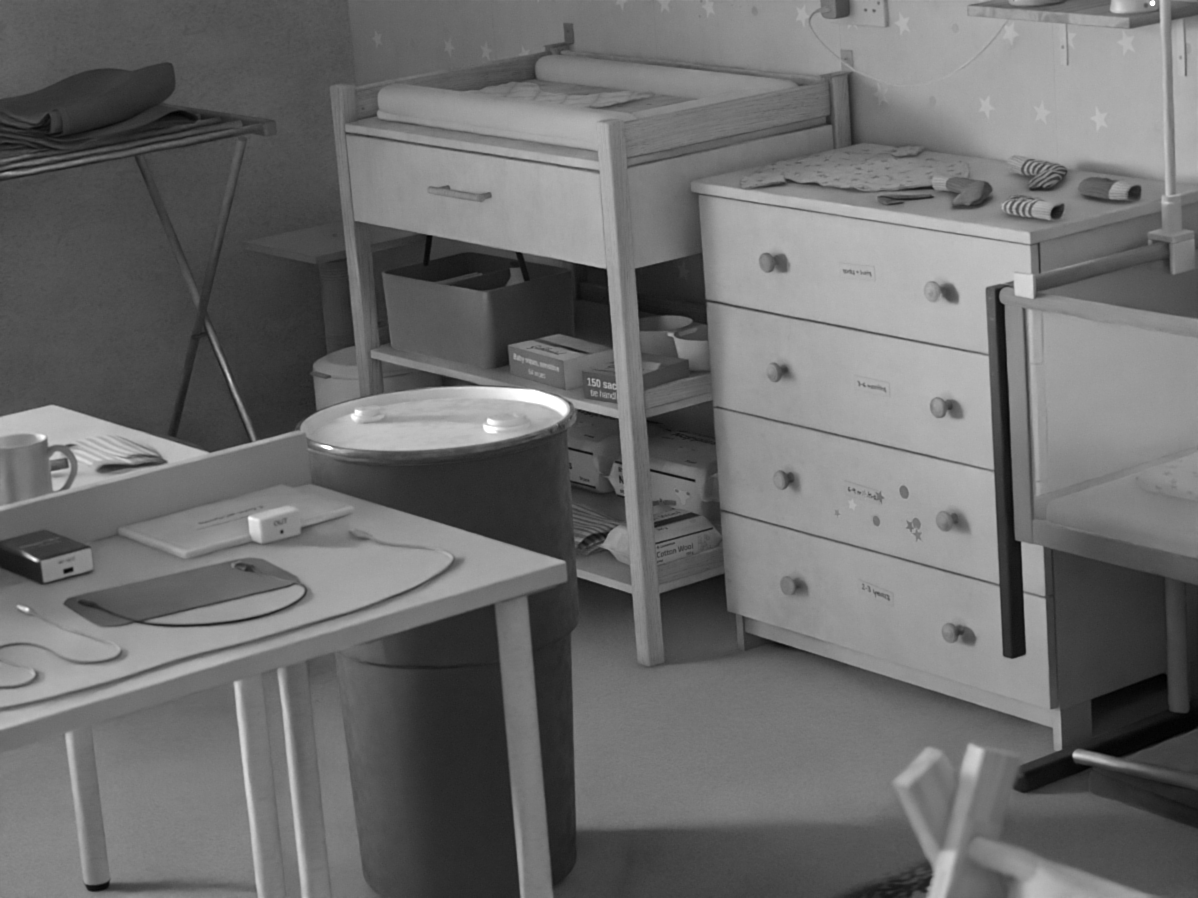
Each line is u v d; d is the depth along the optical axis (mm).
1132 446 5150
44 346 6829
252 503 4243
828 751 5352
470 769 4748
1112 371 5197
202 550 4067
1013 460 4961
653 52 6339
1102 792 5052
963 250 5162
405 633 4684
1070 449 5167
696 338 6050
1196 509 4688
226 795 5370
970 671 5369
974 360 5198
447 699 4716
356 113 6240
